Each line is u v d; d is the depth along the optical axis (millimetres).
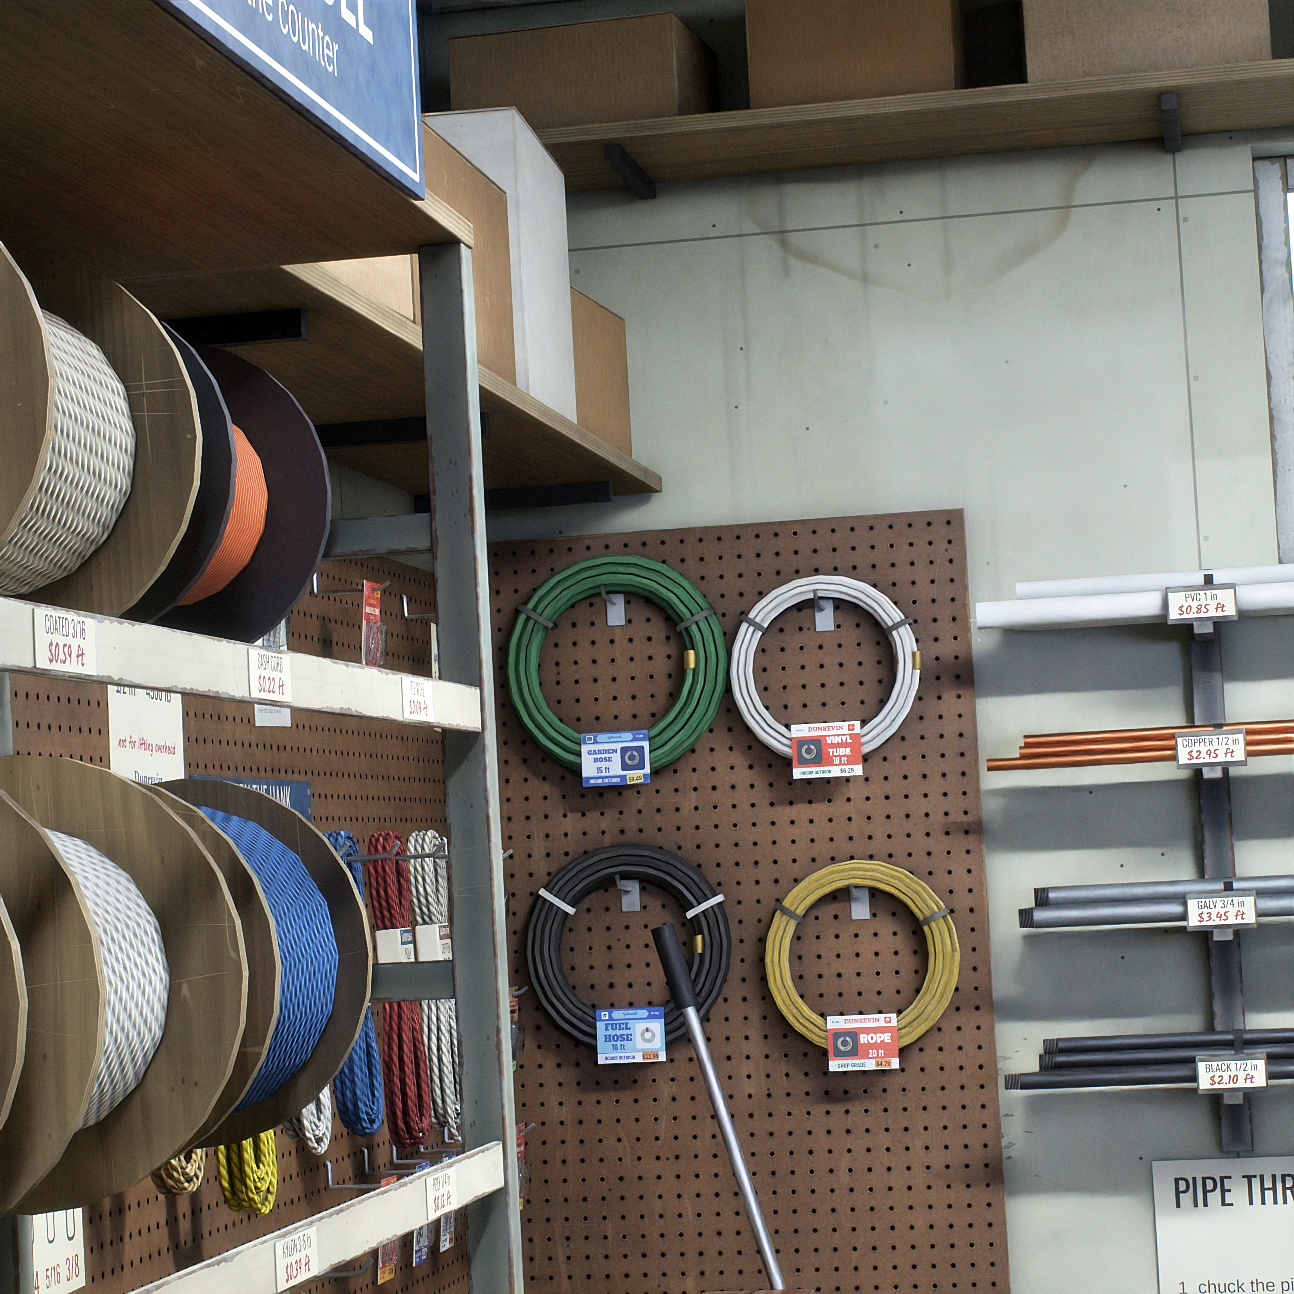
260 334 2808
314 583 3668
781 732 4236
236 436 2438
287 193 2333
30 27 1851
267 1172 3086
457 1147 4170
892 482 4305
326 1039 2437
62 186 2271
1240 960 4161
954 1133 4220
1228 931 3999
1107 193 4275
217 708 3299
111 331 2134
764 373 4343
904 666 4220
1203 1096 4189
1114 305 4265
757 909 4281
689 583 4288
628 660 4330
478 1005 2509
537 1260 4308
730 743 4300
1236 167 4247
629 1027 4252
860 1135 4241
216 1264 1799
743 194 4362
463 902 2515
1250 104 4095
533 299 3653
